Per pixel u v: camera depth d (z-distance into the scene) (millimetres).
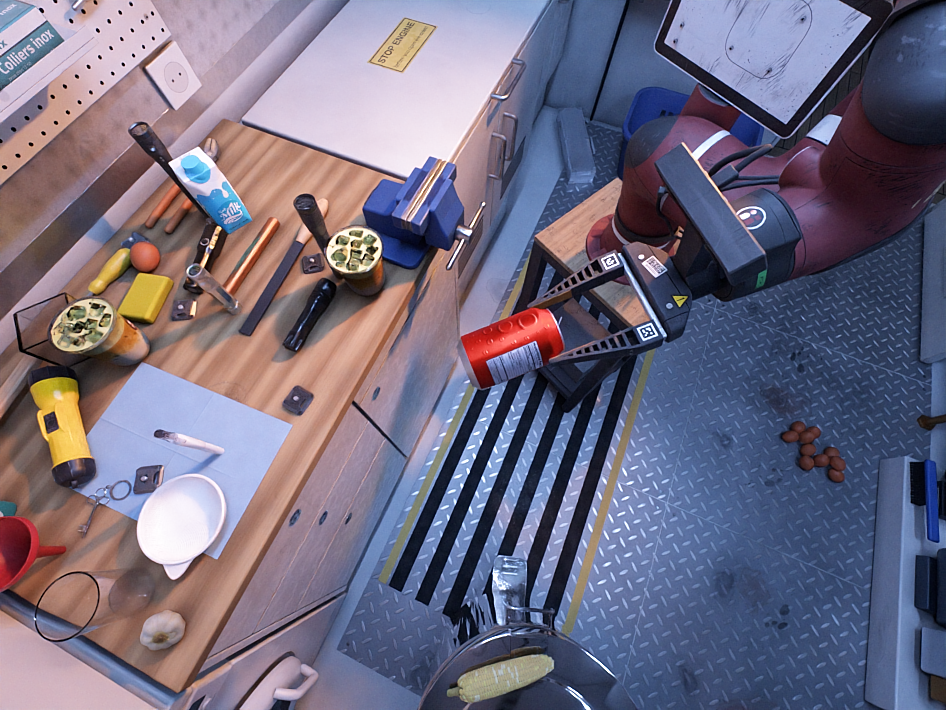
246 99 947
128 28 670
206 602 557
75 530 591
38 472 622
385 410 934
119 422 650
